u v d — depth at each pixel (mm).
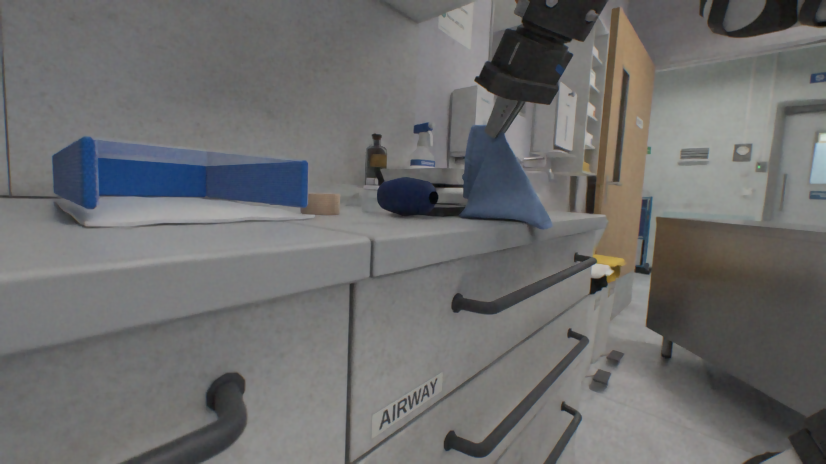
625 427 1440
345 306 246
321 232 245
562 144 1792
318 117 835
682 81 4392
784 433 1443
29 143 490
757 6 552
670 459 1270
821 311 1268
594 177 2803
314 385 232
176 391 170
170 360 167
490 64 416
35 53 486
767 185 3923
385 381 286
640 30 3086
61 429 140
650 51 3044
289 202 355
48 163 505
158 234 204
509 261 445
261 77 725
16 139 480
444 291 339
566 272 503
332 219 354
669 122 4495
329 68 846
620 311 2904
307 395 229
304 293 201
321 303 230
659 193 4594
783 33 2516
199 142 649
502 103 458
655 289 2096
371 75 947
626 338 2374
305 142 815
